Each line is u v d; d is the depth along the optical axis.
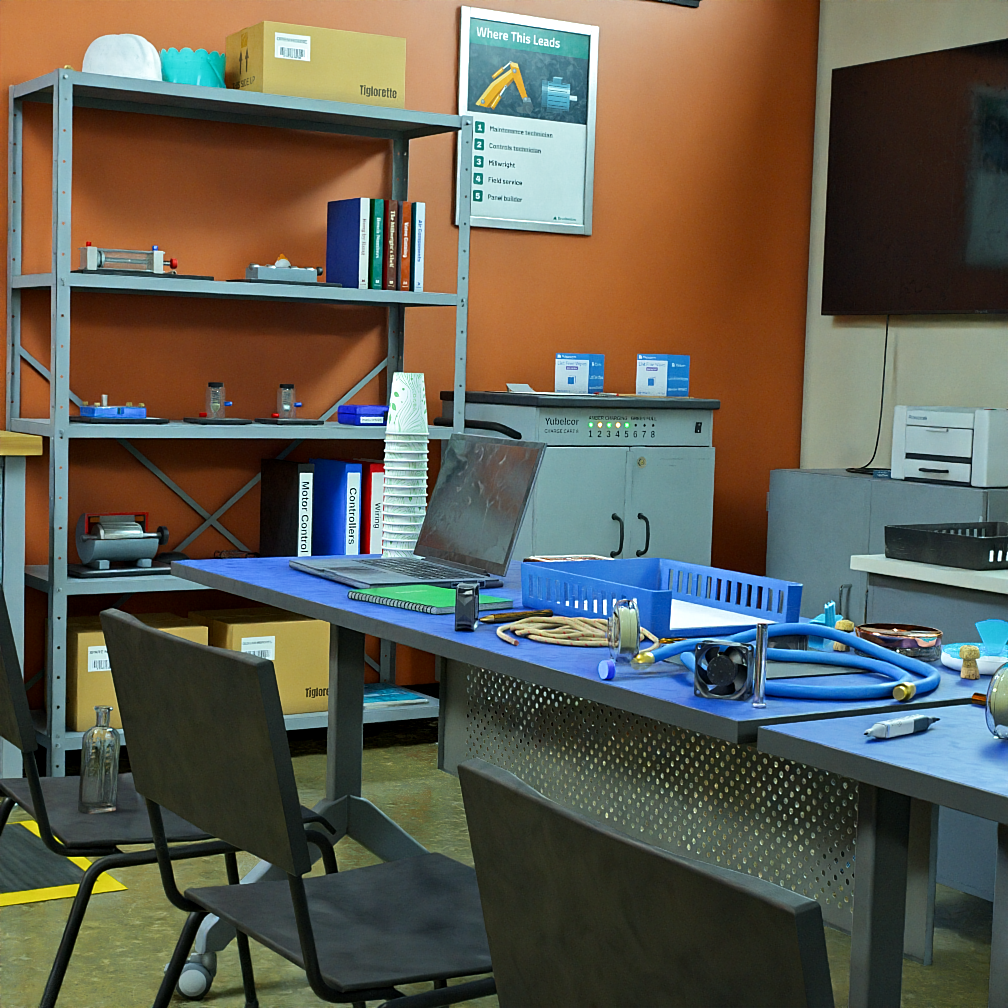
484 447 3.068
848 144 6.067
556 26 5.719
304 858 1.852
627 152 5.923
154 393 5.121
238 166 5.200
